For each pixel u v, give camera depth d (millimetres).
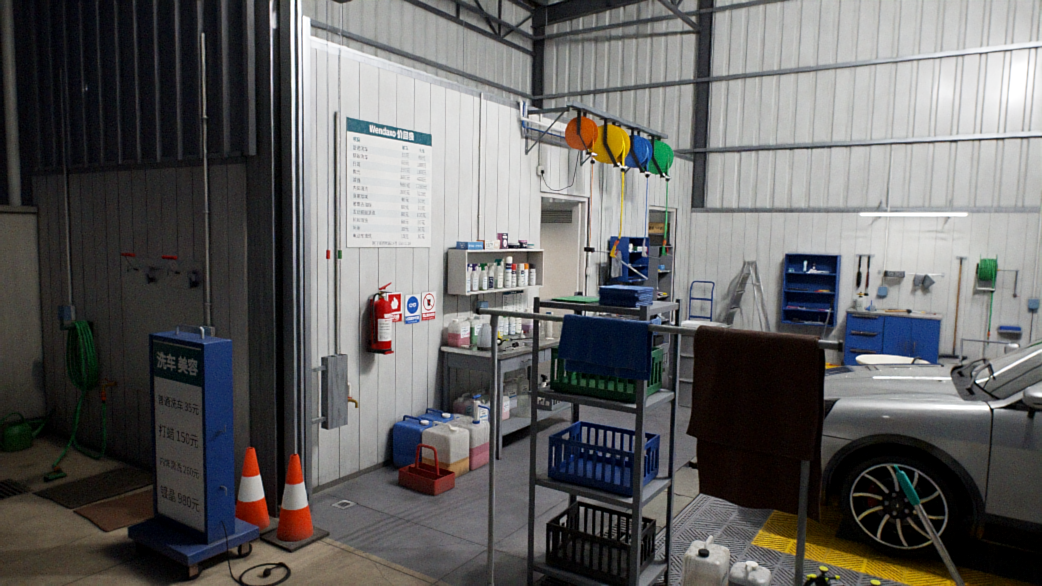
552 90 11994
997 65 8518
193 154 4465
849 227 9477
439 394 5745
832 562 3842
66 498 4476
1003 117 8541
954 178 8846
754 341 2087
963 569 3790
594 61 11548
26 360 5749
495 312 2639
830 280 9646
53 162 5471
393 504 4519
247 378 4319
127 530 3732
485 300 6212
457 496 4680
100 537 3948
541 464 5370
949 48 8779
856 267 9461
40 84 5554
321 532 4027
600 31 11423
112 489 4654
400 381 5328
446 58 10195
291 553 3804
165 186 4667
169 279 4706
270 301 4158
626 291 3157
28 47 5641
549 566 3473
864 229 9376
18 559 3669
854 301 9369
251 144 4102
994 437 3607
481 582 3533
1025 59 8363
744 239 10273
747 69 10165
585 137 6409
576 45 11682
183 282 4530
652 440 3414
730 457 2198
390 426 5267
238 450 4402
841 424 4020
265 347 4213
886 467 3919
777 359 2060
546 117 6884
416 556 3801
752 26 10087
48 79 5428
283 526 3910
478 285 6052
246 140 4110
